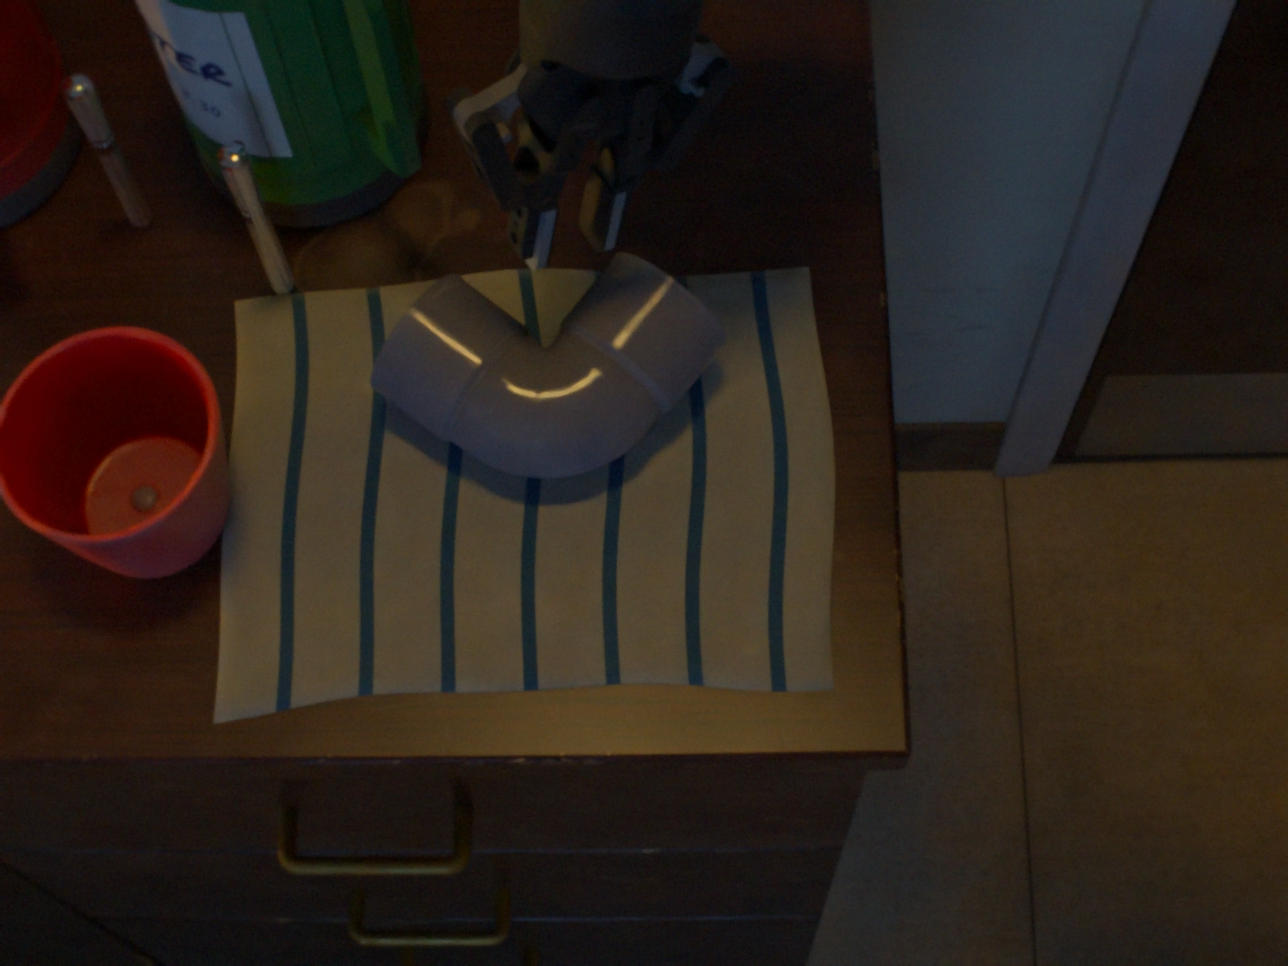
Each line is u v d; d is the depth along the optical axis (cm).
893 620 101.1
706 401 105.5
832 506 103.3
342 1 94.0
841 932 179.5
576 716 99.7
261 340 107.3
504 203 90.4
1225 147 142.4
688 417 105.2
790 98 112.1
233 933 153.1
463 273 108.6
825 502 103.4
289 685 100.5
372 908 142.9
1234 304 165.0
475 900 140.0
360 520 103.5
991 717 186.3
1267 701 186.2
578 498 103.7
